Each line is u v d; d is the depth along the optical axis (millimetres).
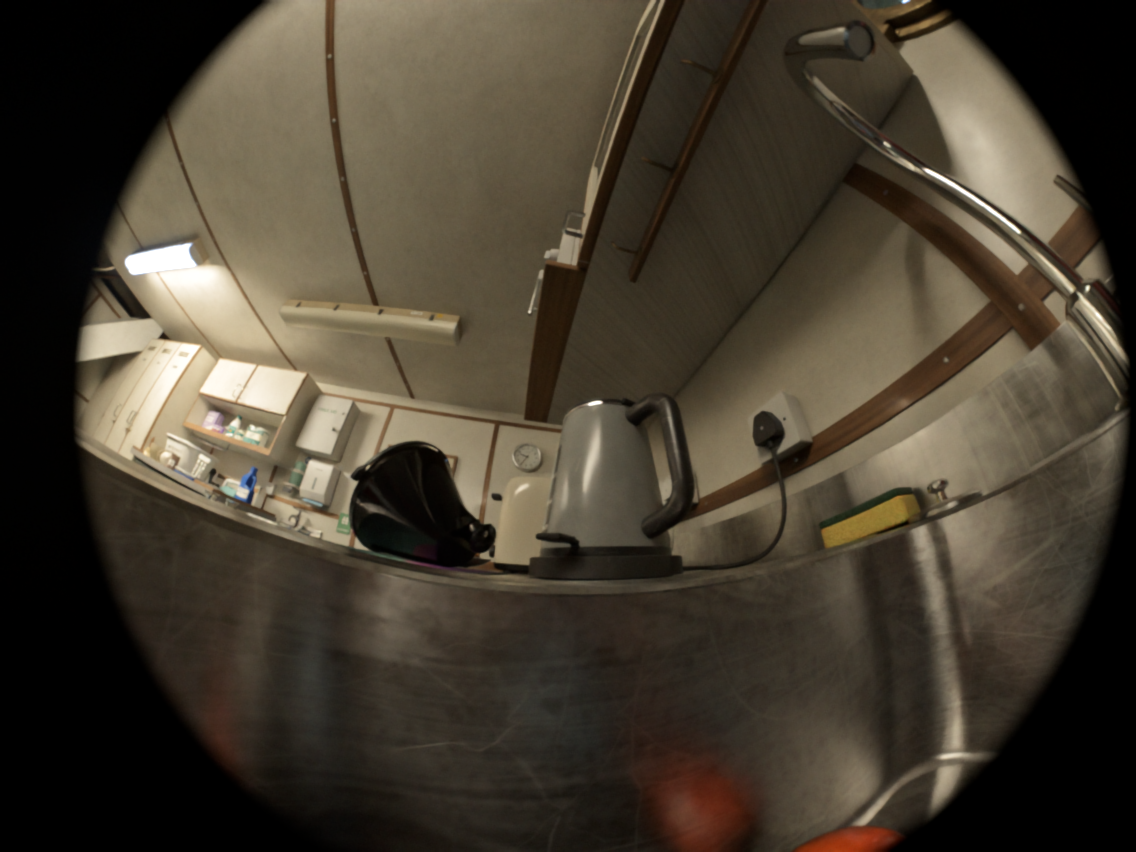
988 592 59
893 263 230
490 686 60
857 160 247
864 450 269
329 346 1481
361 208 817
